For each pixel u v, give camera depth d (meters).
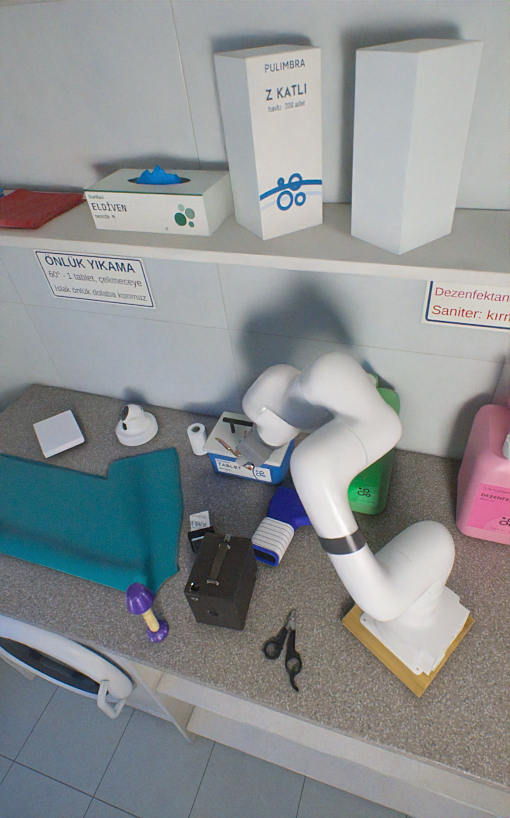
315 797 1.362
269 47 0.643
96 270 1.084
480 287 0.835
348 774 1.288
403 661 0.787
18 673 1.671
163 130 0.827
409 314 0.918
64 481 1.147
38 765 1.464
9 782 1.436
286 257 0.669
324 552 0.969
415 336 0.946
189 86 0.767
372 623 0.837
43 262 1.118
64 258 1.089
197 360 1.184
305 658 0.819
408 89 0.523
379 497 0.979
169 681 1.167
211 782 1.404
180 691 1.149
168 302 1.087
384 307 0.924
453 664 0.796
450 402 1.029
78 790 1.411
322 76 0.701
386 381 1.045
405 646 0.756
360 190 0.652
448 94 0.549
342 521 0.577
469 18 0.610
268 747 1.345
